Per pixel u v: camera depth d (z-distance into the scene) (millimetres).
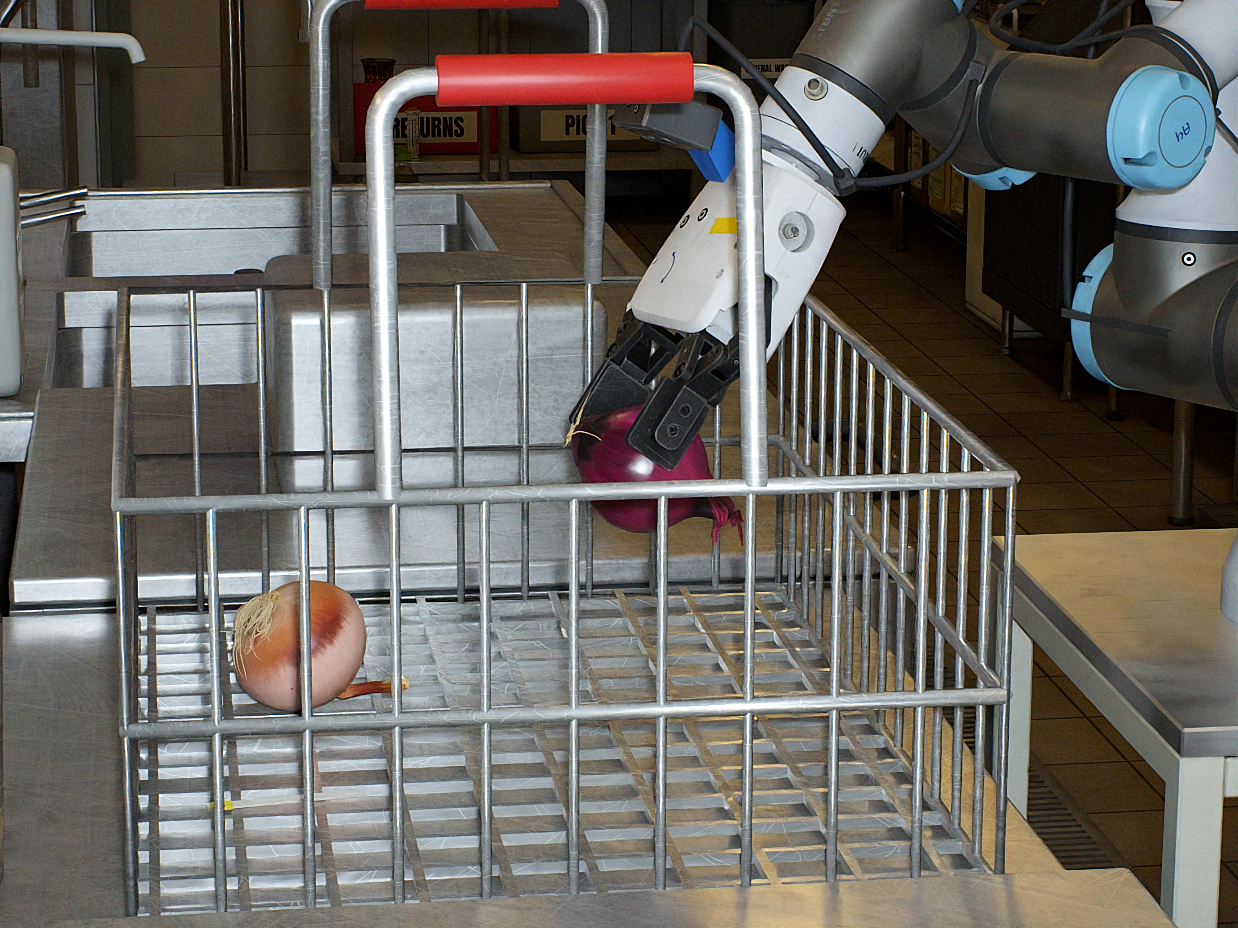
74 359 3021
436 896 1435
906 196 8464
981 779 1478
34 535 2018
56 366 2937
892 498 2182
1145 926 1347
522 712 1396
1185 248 1838
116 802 1586
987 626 1463
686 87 1368
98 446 2262
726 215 1666
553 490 1375
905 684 1782
